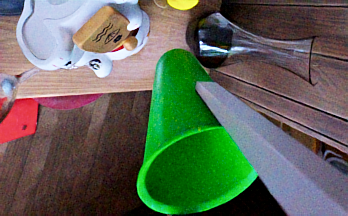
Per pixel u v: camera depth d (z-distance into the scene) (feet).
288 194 0.195
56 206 3.402
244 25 1.641
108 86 1.097
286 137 0.251
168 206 0.390
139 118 4.574
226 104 0.320
